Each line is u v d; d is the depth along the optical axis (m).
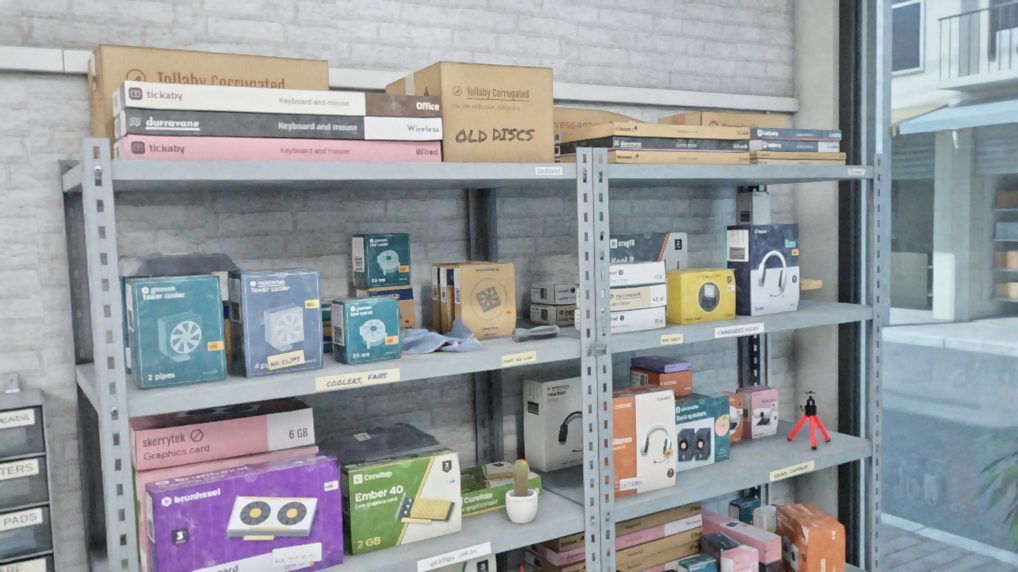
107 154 1.250
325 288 1.899
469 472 1.894
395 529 1.605
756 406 2.287
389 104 1.511
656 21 2.335
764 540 2.171
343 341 1.525
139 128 1.319
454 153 1.616
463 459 2.103
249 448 1.556
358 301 1.525
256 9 1.788
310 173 1.410
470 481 1.828
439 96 1.558
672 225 2.406
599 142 1.778
